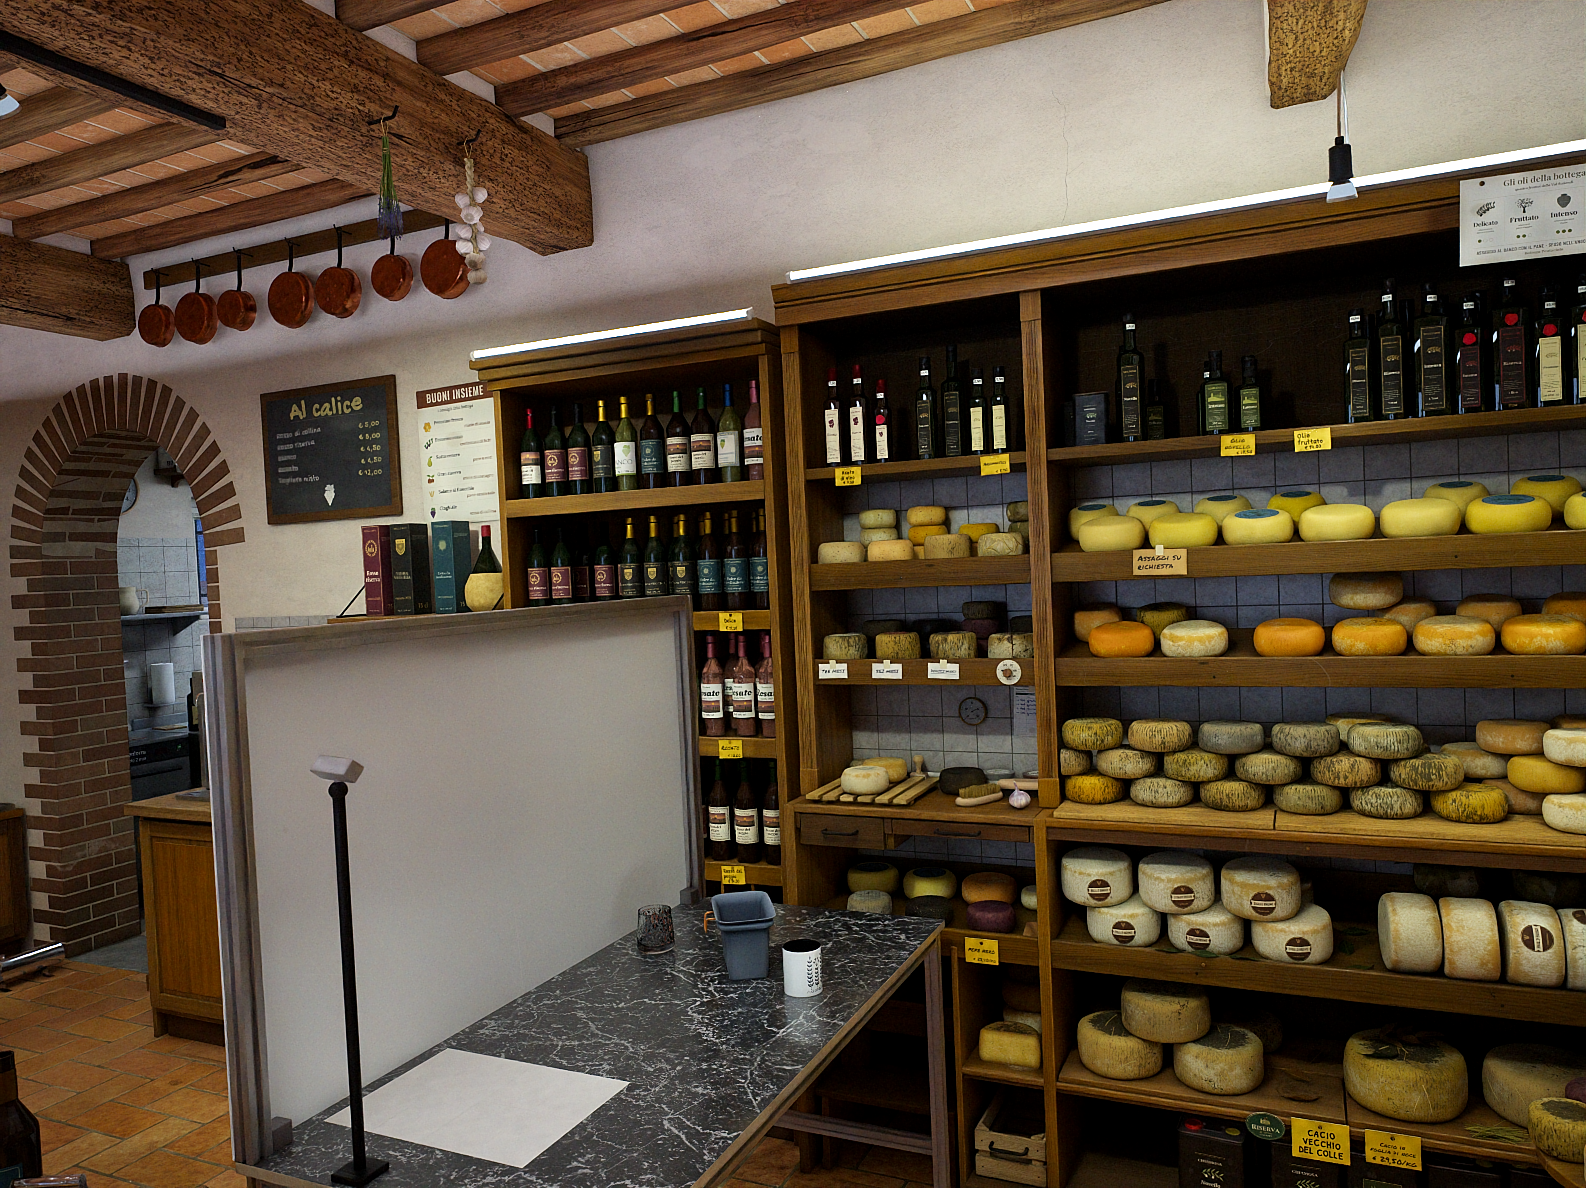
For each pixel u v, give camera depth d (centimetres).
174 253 460.2
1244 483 290.8
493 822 232.6
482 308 394.6
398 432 413.2
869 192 331.8
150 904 412.3
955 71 319.2
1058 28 297.0
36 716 513.4
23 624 514.9
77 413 490.9
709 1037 213.5
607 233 371.2
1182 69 293.7
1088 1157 294.4
